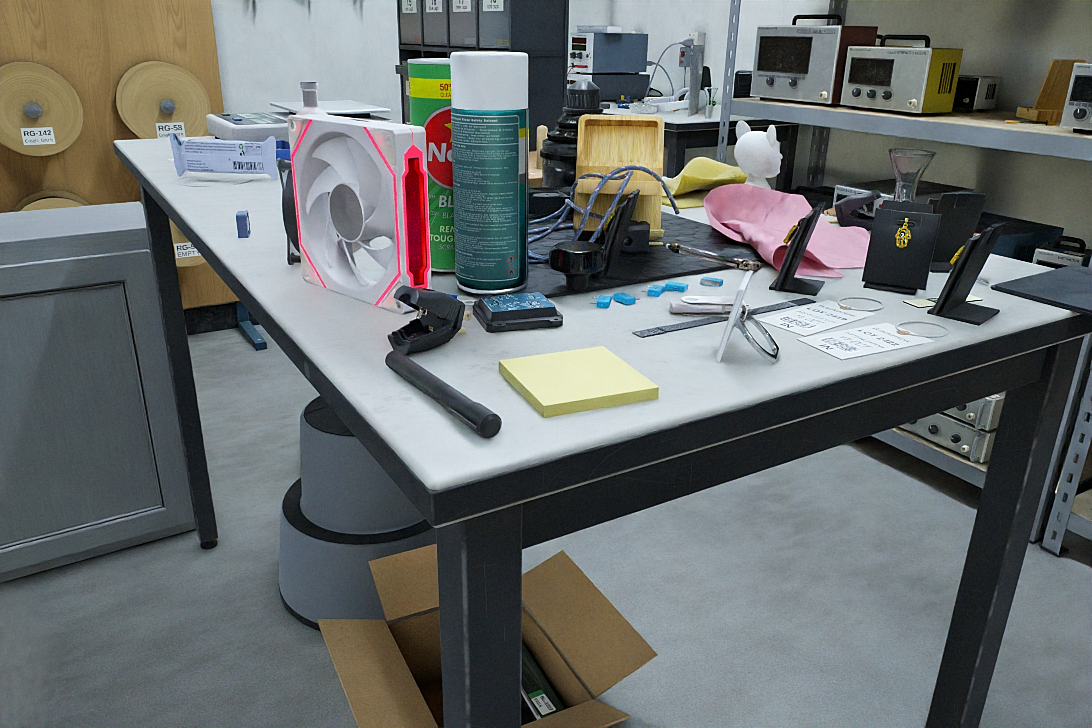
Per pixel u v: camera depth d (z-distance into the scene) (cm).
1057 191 222.1
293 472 223.8
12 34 260.2
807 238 71.9
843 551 193.3
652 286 71.7
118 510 185.1
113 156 285.2
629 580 181.9
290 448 236.5
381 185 63.1
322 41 311.9
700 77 274.7
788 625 168.9
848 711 147.6
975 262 65.0
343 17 313.0
